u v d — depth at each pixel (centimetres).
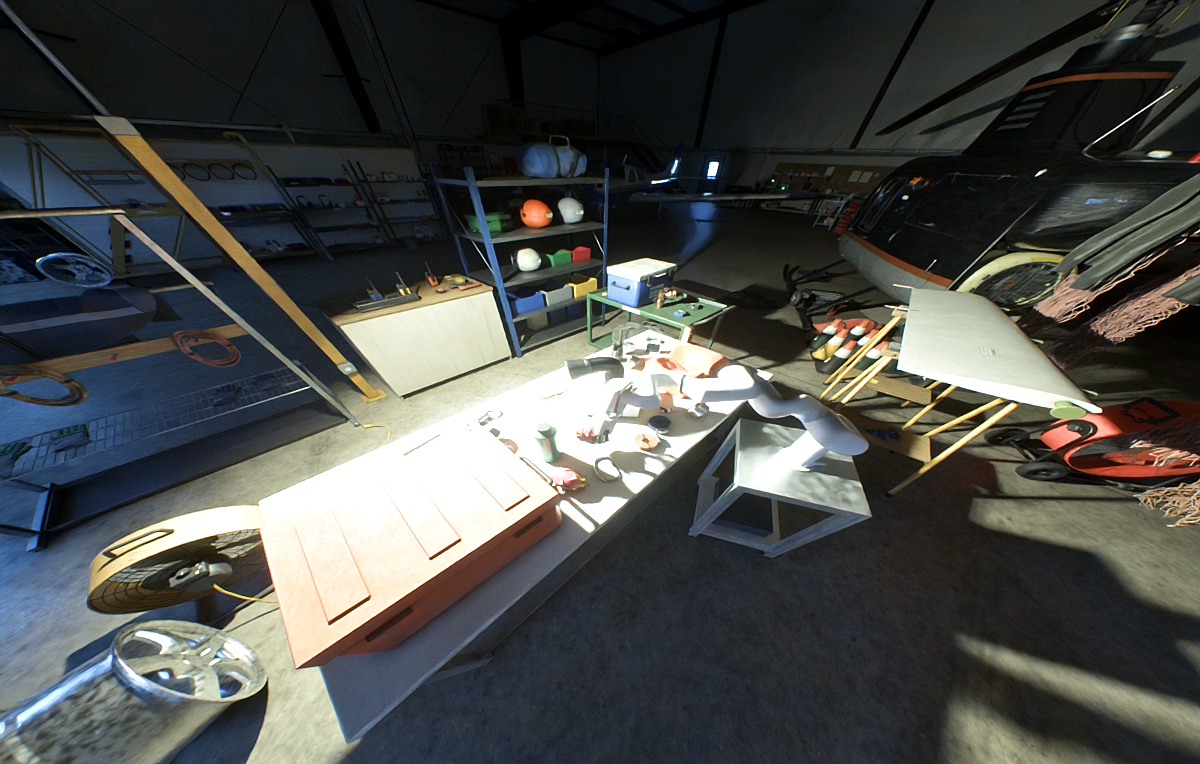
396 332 210.0
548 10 1011.7
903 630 133.6
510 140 1192.9
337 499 65.7
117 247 403.5
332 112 1009.6
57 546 152.1
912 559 157.9
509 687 116.0
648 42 1283.5
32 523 160.8
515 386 267.3
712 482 177.3
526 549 78.2
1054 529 173.3
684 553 157.3
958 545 164.5
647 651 125.6
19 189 374.4
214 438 210.1
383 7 952.7
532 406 125.3
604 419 87.8
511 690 115.4
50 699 82.7
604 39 1310.7
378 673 60.1
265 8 827.4
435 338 232.1
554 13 1005.9
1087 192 186.3
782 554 158.2
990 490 193.3
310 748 103.0
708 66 1211.1
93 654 120.4
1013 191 217.5
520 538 70.3
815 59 1031.2
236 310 376.1
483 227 206.6
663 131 1448.1
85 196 404.4
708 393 80.0
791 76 1087.6
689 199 881.7
